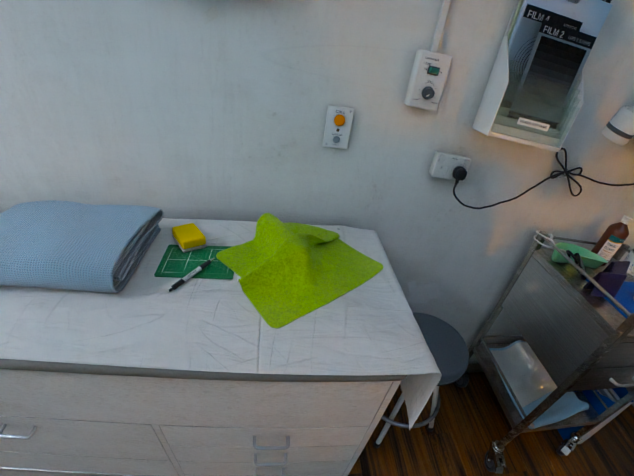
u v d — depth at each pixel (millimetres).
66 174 858
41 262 560
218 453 833
